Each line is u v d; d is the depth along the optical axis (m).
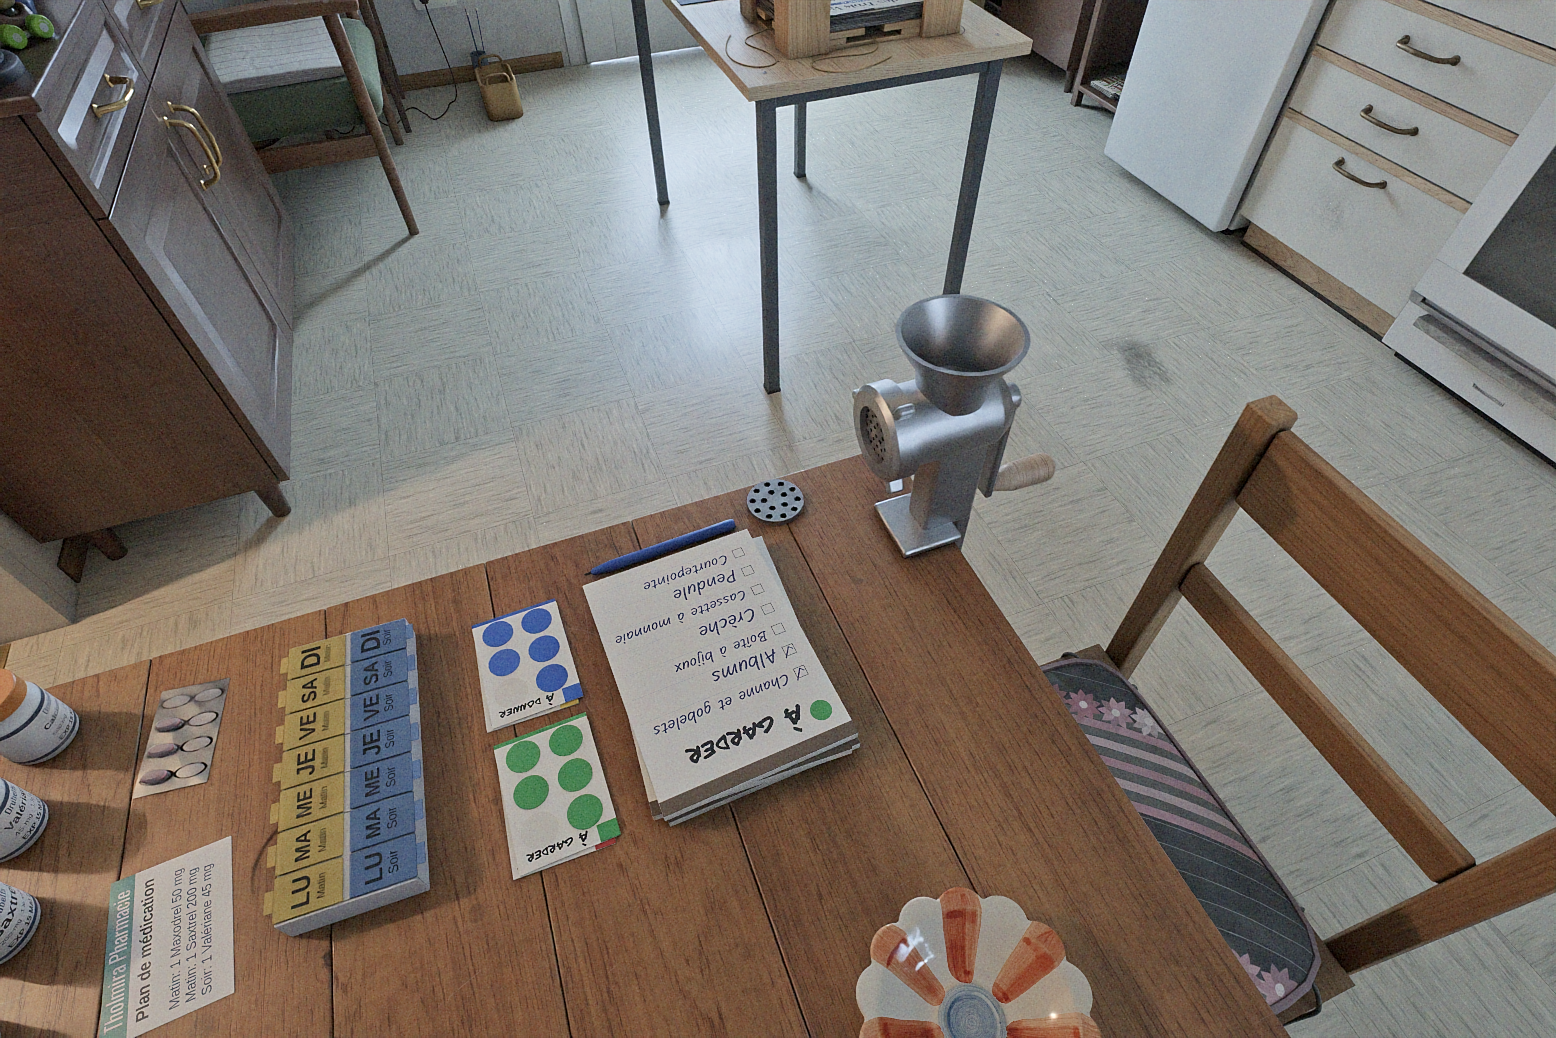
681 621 0.640
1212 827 0.812
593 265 2.372
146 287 1.292
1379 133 1.898
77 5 1.293
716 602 0.651
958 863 0.540
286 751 0.571
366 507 1.756
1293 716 0.736
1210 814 0.822
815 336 2.139
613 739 0.600
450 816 0.564
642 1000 0.489
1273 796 1.322
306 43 2.341
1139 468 1.811
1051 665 0.942
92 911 0.525
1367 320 2.118
